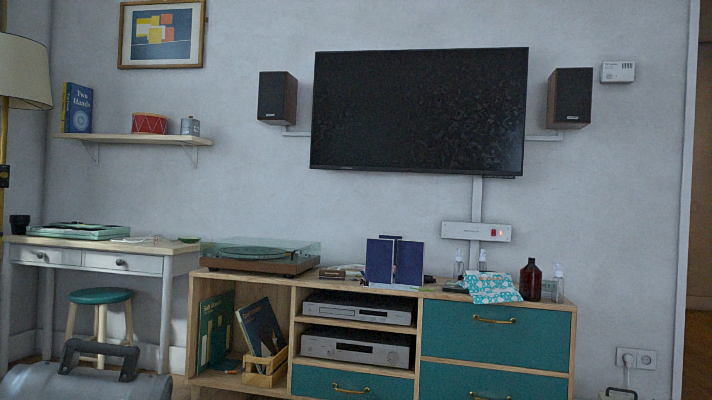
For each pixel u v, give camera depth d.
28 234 2.181
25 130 2.437
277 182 2.265
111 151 2.471
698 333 3.692
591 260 1.957
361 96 2.106
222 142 2.332
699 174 4.636
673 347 1.883
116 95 2.468
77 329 2.503
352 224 2.182
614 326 1.935
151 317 2.406
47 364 1.457
